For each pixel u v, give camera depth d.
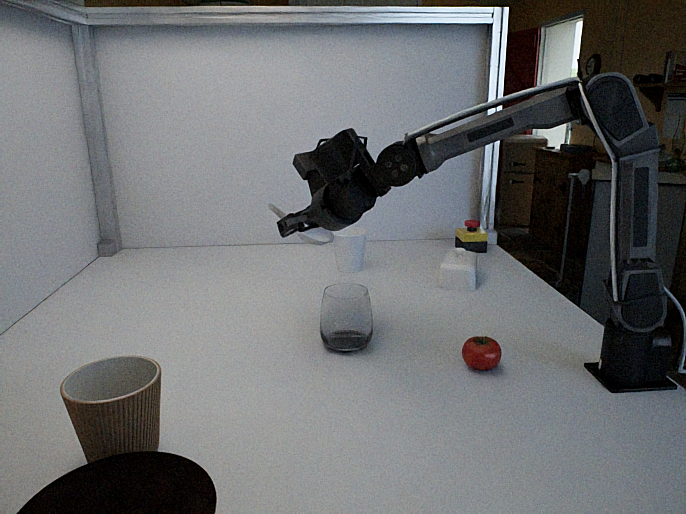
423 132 0.705
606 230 2.719
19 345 0.895
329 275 1.233
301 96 1.390
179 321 0.988
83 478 0.520
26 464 0.601
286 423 0.676
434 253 1.395
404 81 1.399
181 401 0.727
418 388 0.754
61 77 1.208
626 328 0.726
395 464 0.598
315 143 1.429
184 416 0.692
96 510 0.515
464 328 0.946
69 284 1.190
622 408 0.698
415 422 0.675
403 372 0.798
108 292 1.139
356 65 1.378
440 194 1.497
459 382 0.768
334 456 0.613
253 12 1.287
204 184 1.438
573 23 5.524
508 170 5.220
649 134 0.643
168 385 0.768
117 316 1.013
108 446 0.549
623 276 0.698
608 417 0.679
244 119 1.396
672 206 2.564
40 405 0.718
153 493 0.532
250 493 0.556
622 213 0.694
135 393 0.542
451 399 0.725
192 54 1.339
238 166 1.431
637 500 0.538
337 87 1.390
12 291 0.981
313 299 1.088
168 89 1.360
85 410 0.528
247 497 0.550
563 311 1.014
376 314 1.011
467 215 1.521
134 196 1.433
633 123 0.637
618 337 0.733
